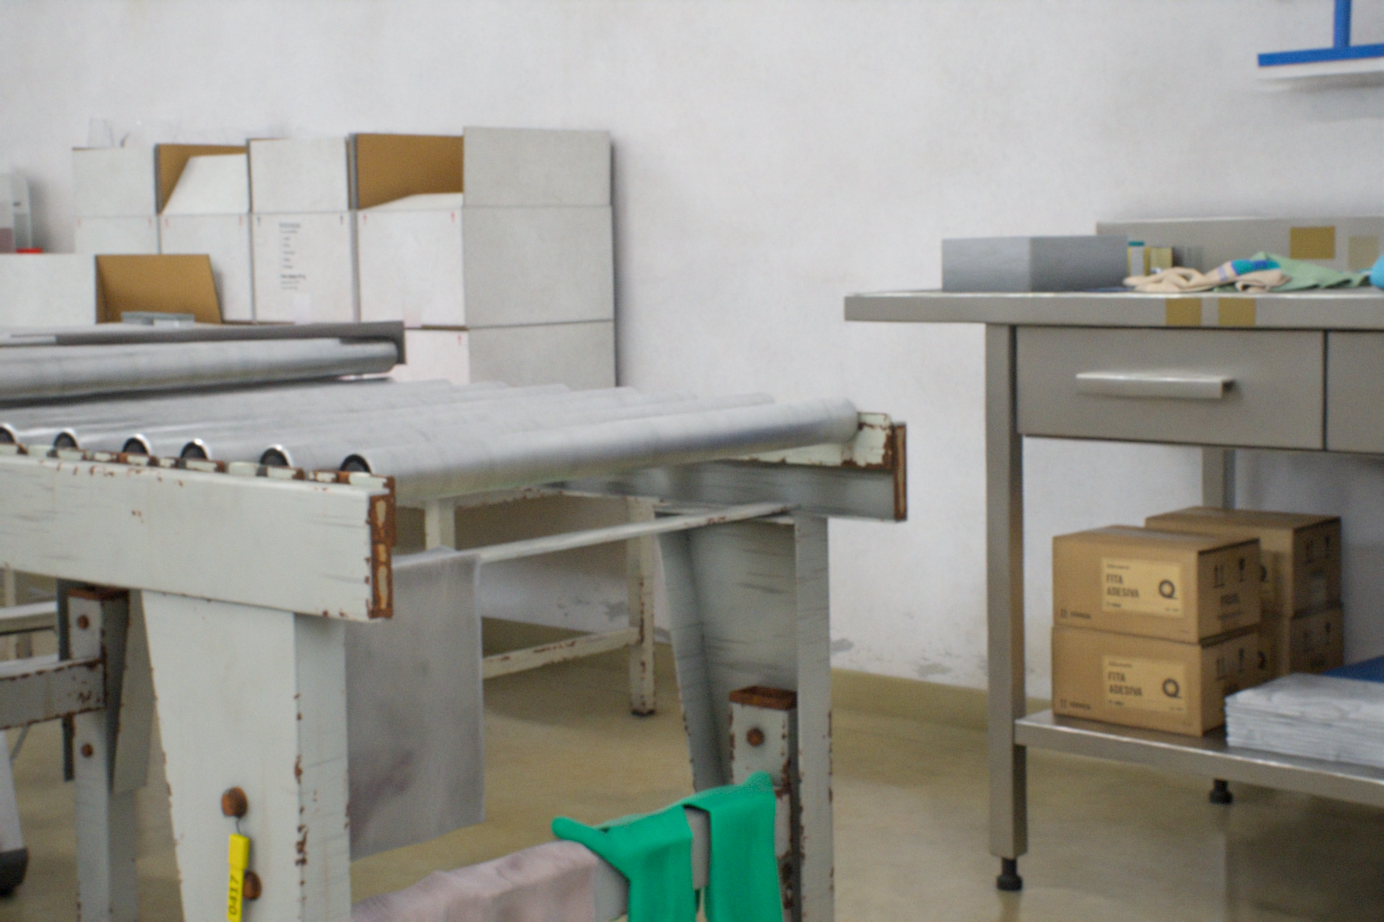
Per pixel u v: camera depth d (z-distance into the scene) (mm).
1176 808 3449
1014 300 2915
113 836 2726
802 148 4010
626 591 4386
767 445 1854
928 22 3811
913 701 3939
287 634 1560
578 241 4241
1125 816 3405
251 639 1587
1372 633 3379
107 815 2719
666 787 3614
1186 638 2892
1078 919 2913
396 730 1671
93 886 2748
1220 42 3463
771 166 4060
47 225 5584
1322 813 3418
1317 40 3362
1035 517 3748
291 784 1570
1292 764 2753
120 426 1795
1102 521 3664
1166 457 3578
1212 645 2909
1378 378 2643
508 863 1756
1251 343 2743
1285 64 3313
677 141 4205
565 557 4491
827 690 2019
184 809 1654
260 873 1600
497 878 1741
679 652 2089
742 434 1823
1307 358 2698
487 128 4044
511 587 4601
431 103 4642
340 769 1594
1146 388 2803
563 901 1785
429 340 4107
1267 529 3084
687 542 2117
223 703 1614
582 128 4364
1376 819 3374
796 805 2022
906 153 3862
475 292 4049
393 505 1509
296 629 1558
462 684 1722
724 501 2090
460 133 4592
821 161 3984
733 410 1834
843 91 3940
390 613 1507
